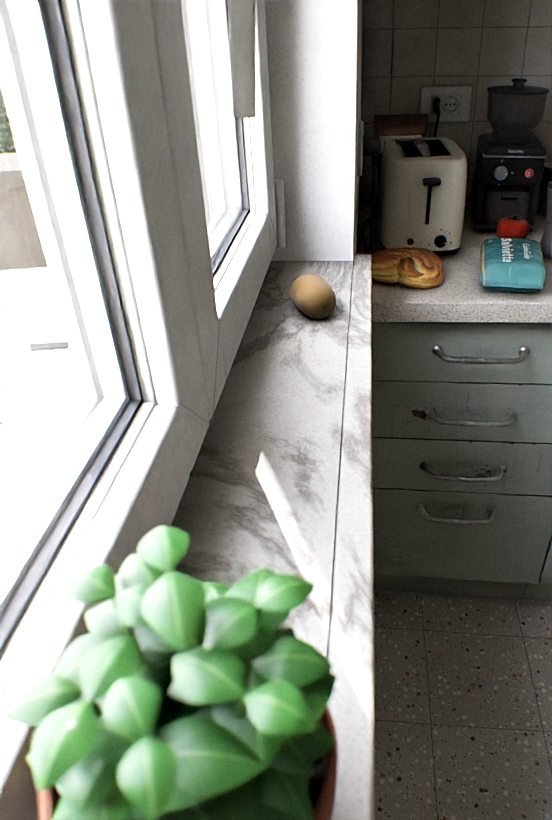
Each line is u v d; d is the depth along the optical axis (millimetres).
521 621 1586
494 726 1359
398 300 1097
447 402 1232
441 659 1505
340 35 774
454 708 1400
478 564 1483
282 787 201
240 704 183
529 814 1203
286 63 800
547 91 1241
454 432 1271
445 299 1092
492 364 1125
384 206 1256
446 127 1462
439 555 1481
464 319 1093
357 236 1398
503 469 1308
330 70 799
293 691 181
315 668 201
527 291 1095
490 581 1605
